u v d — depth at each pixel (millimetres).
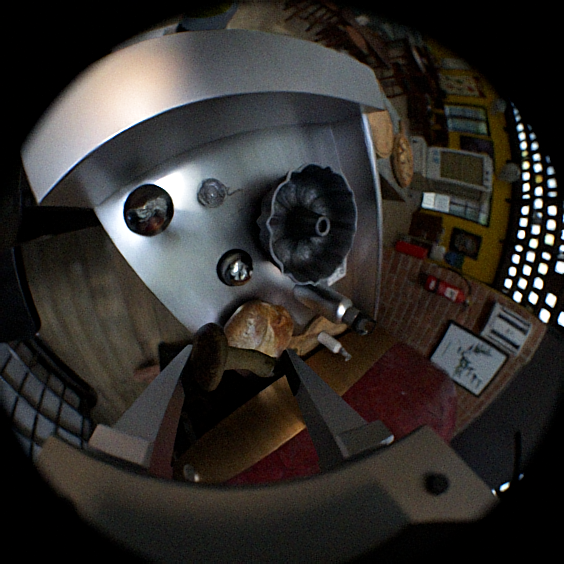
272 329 386
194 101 78
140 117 61
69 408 425
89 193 100
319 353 635
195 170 227
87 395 667
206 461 387
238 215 314
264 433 418
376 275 558
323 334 646
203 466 377
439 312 1163
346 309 376
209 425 1319
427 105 1211
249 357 97
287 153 304
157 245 246
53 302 472
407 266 1383
